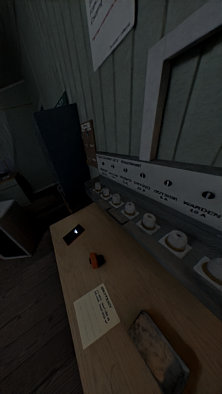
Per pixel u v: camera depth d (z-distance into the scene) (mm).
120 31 302
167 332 296
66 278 467
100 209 779
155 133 312
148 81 267
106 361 283
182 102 253
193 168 262
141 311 327
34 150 2730
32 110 2374
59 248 598
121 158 475
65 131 724
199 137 251
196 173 259
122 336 309
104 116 514
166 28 232
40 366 735
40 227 1899
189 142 271
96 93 491
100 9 325
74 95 667
